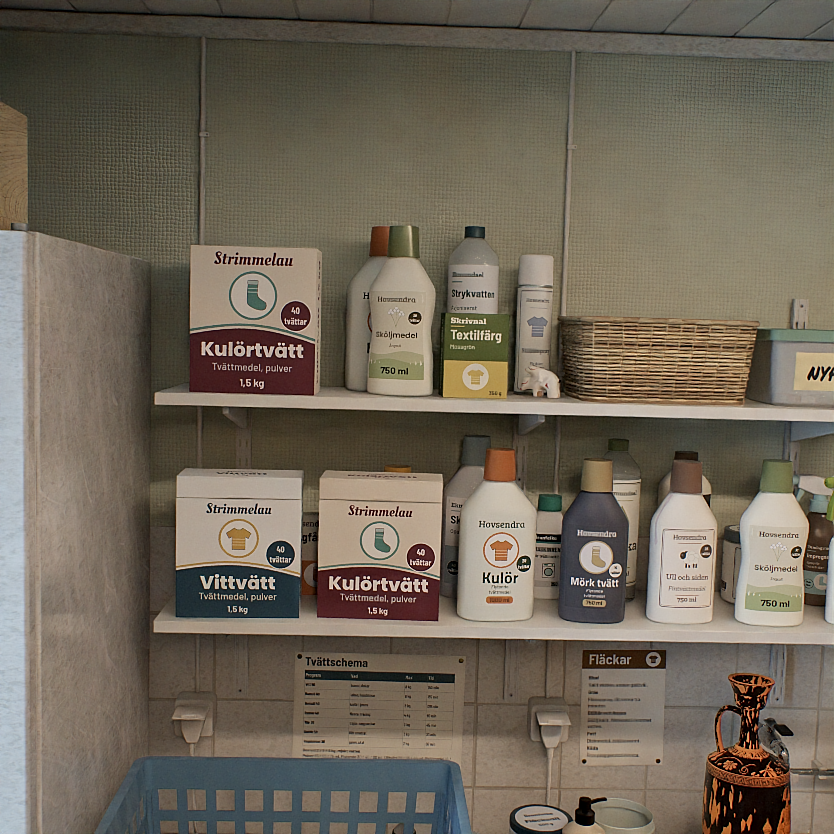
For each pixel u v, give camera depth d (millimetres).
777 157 1774
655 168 1769
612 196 1771
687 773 1869
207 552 1573
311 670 1826
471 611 1600
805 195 1781
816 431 1698
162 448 1785
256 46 1728
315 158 1748
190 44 1724
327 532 1587
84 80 1724
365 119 1745
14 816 1172
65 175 1737
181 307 1764
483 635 1576
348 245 1764
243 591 1582
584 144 1761
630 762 1861
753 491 1826
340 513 1584
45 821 1225
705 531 1605
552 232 1773
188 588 1576
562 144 1760
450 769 1595
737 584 1646
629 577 1728
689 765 1868
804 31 1707
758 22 1663
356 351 1666
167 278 1758
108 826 1382
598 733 1854
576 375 1632
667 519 1604
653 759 1862
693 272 1787
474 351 1584
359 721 1837
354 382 1672
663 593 1612
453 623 1588
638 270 1784
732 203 1778
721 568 1836
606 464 1593
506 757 1855
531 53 1744
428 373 1585
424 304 1569
